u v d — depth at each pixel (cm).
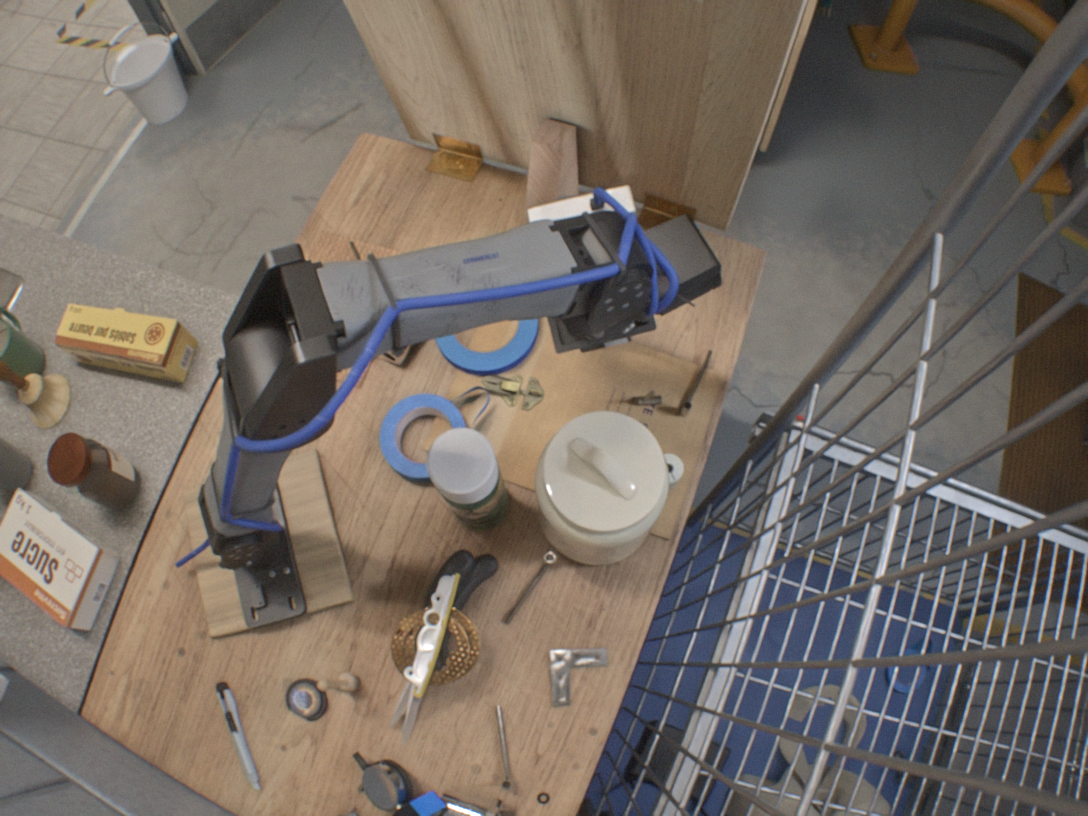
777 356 184.3
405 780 67.6
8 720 60.1
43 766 55.1
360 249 91.8
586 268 49.0
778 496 83.1
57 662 74.0
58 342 81.4
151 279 91.6
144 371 84.9
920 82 219.9
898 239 196.7
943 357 184.1
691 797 134.5
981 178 39.6
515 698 74.0
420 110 87.9
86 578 72.5
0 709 61.4
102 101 223.1
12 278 92.4
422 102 85.6
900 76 220.5
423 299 43.4
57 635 75.2
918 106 215.6
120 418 84.8
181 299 90.4
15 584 71.7
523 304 49.2
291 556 76.9
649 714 140.7
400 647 69.9
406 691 71.5
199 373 86.7
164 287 91.1
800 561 150.6
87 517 80.4
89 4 245.6
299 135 211.1
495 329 87.6
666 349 87.0
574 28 61.5
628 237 50.1
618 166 85.6
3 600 76.4
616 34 60.3
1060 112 218.8
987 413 178.6
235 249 197.4
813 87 216.7
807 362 183.7
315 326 41.5
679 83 64.5
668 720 140.2
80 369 87.3
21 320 90.3
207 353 87.6
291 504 79.8
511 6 60.9
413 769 71.4
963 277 192.7
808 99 214.7
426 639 69.7
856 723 74.1
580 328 58.7
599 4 56.7
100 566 74.8
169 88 204.8
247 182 205.5
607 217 51.6
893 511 40.0
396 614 77.0
